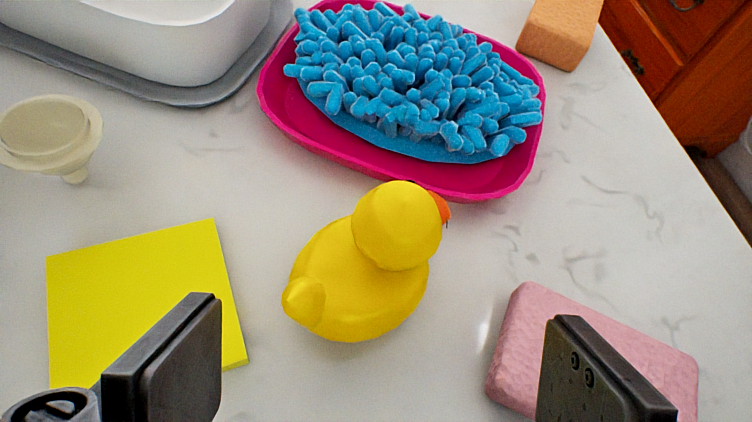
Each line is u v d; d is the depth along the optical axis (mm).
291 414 206
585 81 365
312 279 203
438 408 216
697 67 1269
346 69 279
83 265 219
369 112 272
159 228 245
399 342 230
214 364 112
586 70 373
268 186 269
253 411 204
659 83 1378
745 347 258
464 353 232
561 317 111
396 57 283
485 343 237
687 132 1541
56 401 74
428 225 188
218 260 230
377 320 204
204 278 224
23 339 207
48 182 250
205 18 253
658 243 288
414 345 231
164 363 84
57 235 235
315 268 207
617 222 292
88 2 246
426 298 245
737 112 1493
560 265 269
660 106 1392
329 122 299
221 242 246
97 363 197
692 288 274
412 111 265
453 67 292
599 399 87
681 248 289
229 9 268
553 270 266
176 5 334
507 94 289
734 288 278
